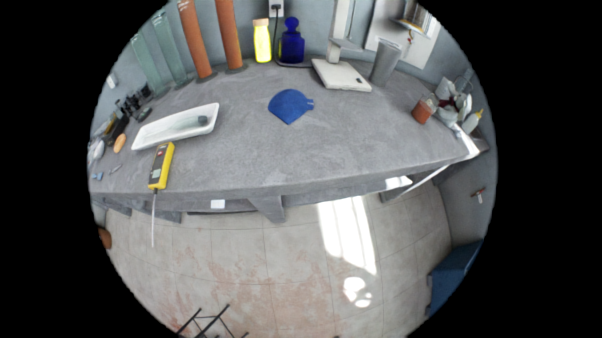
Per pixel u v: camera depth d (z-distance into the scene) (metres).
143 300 0.428
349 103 0.374
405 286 0.713
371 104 0.381
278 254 0.936
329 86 0.394
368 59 0.589
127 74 0.320
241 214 1.074
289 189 0.281
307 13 0.383
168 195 0.249
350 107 0.365
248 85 0.412
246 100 0.370
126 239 0.755
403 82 0.522
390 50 0.301
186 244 0.902
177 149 0.288
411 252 0.875
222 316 0.619
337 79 0.404
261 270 0.868
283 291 0.790
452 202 0.935
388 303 0.657
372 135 0.317
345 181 0.285
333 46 0.411
